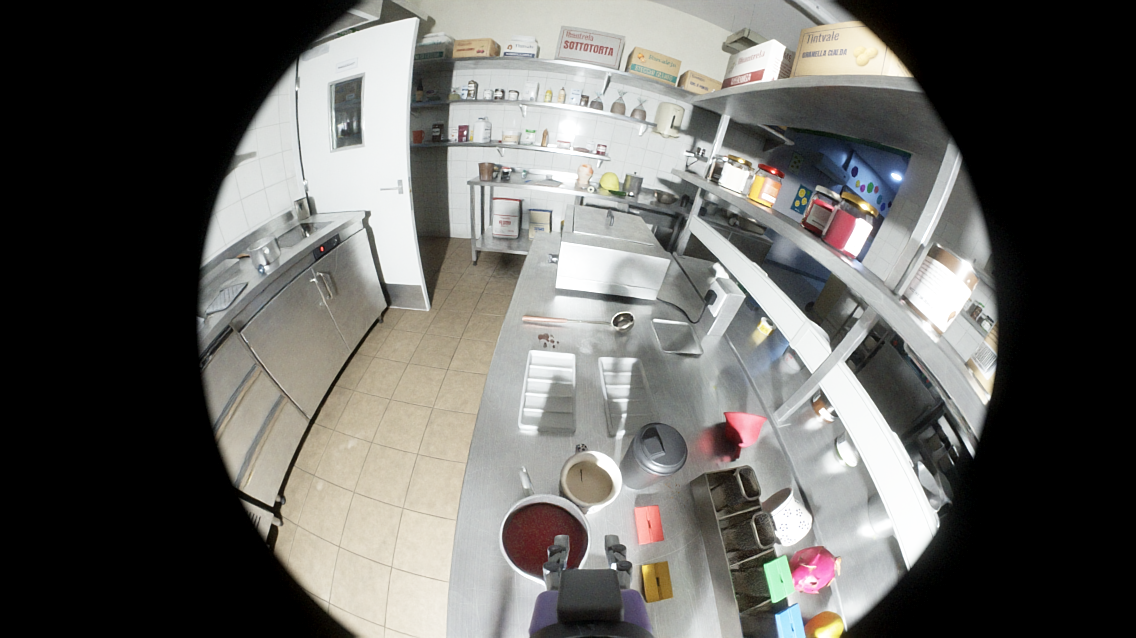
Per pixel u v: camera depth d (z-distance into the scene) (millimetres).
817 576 204
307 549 437
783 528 294
